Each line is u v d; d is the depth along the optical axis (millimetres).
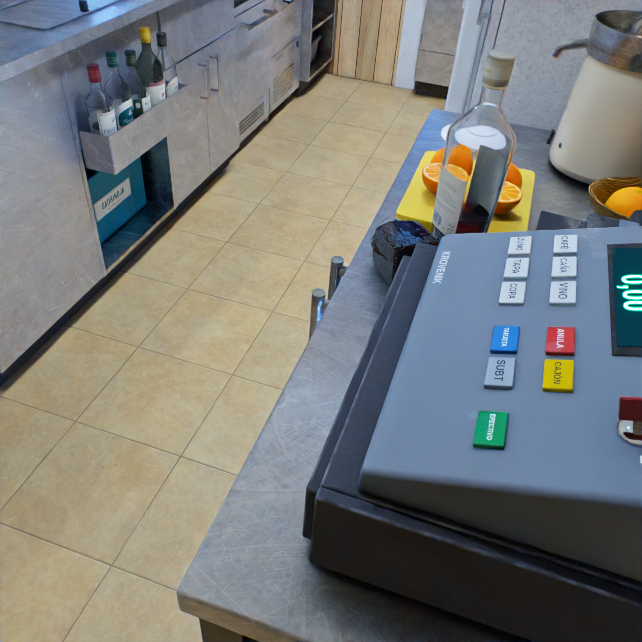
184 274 2305
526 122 1315
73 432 1722
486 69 725
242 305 2189
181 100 2085
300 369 708
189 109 2365
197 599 502
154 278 2275
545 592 439
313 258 2437
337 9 3784
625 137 1026
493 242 660
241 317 2140
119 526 1515
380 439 467
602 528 400
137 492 1590
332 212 2714
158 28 2047
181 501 1579
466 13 1487
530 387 475
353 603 507
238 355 1996
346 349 738
